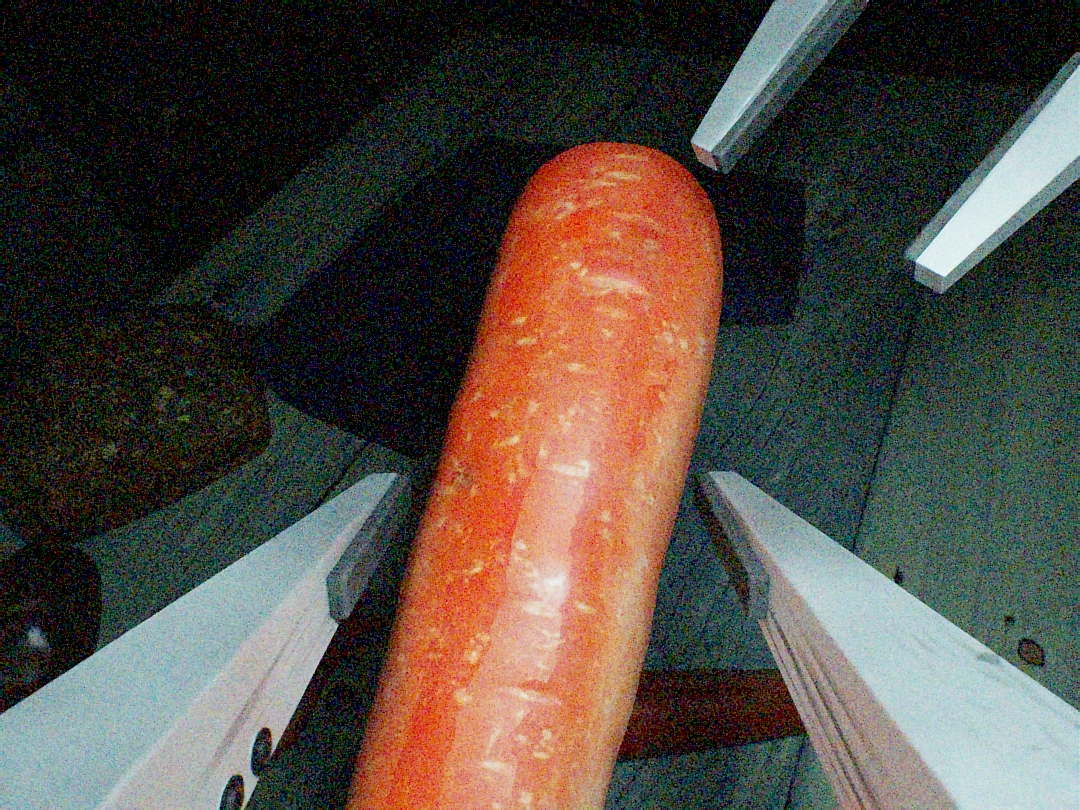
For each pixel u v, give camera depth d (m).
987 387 0.435
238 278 0.599
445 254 0.581
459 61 0.815
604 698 0.078
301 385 0.502
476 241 0.588
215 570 0.418
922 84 0.664
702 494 0.097
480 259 0.572
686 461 0.097
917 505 0.390
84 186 0.757
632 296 0.095
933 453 0.410
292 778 0.339
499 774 0.072
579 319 0.093
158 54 3.056
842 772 0.053
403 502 0.099
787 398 0.448
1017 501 0.385
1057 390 0.428
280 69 2.795
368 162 0.695
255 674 0.056
